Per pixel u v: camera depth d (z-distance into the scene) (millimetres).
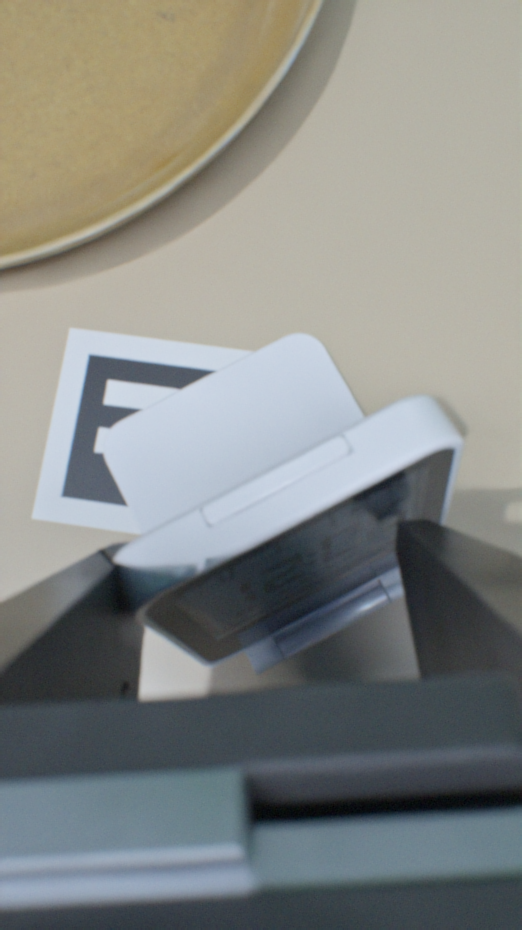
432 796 68
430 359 223
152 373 226
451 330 225
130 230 234
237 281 230
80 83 236
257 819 71
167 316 229
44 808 62
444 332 225
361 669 209
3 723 67
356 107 239
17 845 60
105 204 229
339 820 72
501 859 61
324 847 62
